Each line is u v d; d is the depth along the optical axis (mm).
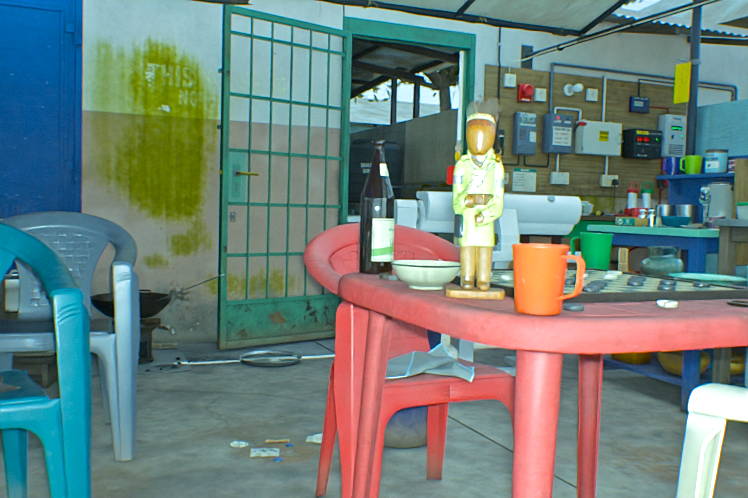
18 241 1915
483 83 5204
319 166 4762
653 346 998
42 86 4097
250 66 4279
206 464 2402
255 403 3162
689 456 834
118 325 2429
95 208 4246
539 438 1037
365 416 1581
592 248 1792
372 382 1570
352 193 9018
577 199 3774
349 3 4148
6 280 3512
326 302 4737
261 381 3562
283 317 4531
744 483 2362
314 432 2776
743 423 3056
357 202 8978
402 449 2606
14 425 1561
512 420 1939
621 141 5551
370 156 8898
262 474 2326
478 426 2911
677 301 1223
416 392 1822
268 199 4406
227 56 4169
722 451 2681
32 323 2597
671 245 3290
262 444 2619
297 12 4647
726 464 2540
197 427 2799
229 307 4285
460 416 3047
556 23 4605
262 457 2480
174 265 4439
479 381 1901
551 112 5400
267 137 4617
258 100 4582
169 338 4452
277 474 2330
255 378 3620
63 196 4172
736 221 2985
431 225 3632
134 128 4304
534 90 5355
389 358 2133
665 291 1229
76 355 1634
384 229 1565
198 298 4506
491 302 1141
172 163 4400
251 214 4605
